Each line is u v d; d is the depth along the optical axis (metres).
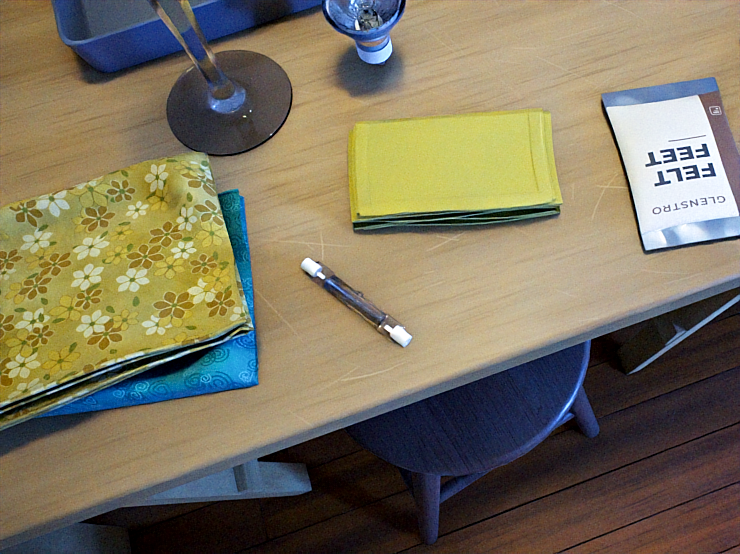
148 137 0.417
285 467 0.978
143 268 0.350
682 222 0.385
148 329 0.339
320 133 0.417
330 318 0.372
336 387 0.358
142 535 1.020
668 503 1.027
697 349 1.115
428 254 0.386
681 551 1.003
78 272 0.349
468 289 0.378
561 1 0.452
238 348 0.353
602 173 0.404
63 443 0.349
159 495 0.667
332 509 1.030
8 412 0.327
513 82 0.429
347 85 0.429
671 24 0.444
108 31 0.443
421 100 0.425
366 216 0.377
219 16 0.425
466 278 0.380
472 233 0.390
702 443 1.059
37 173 0.409
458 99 0.425
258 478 0.871
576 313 0.372
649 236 0.383
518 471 1.048
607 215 0.394
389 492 1.038
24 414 0.325
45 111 0.425
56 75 0.435
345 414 0.354
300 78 0.432
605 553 1.003
